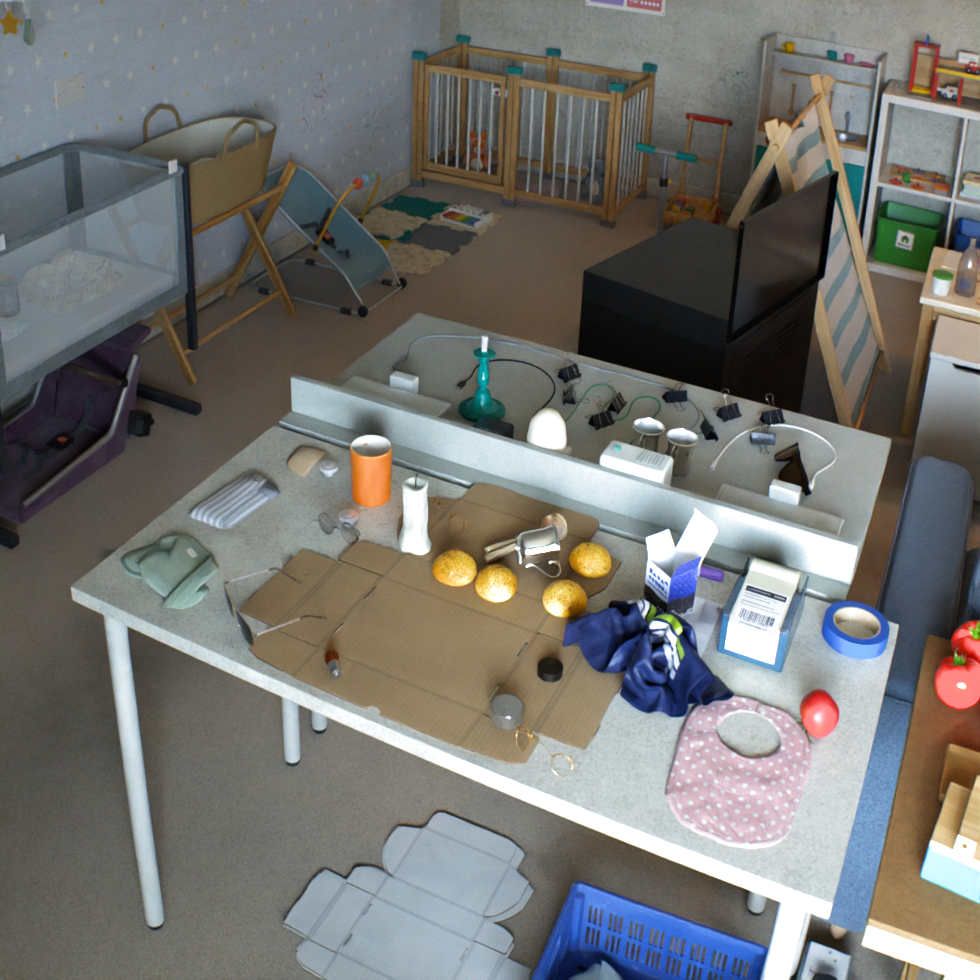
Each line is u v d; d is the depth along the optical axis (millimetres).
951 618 2173
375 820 2547
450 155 6696
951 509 2473
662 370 3282
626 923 2173
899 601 2185
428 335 2823
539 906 2357
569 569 2024
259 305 4657
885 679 1791
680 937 2128
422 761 2710
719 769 1614
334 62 5467
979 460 3661
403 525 2044
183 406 4098
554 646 1844
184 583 1920
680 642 1750
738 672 1803
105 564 1989
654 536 1929
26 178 3806
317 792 2612
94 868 2383
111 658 1993
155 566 1961
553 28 6327
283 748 2727
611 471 2169
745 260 3076
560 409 2531
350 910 2321
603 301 3353
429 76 6119
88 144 4088
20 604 3141
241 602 1917
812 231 3415
